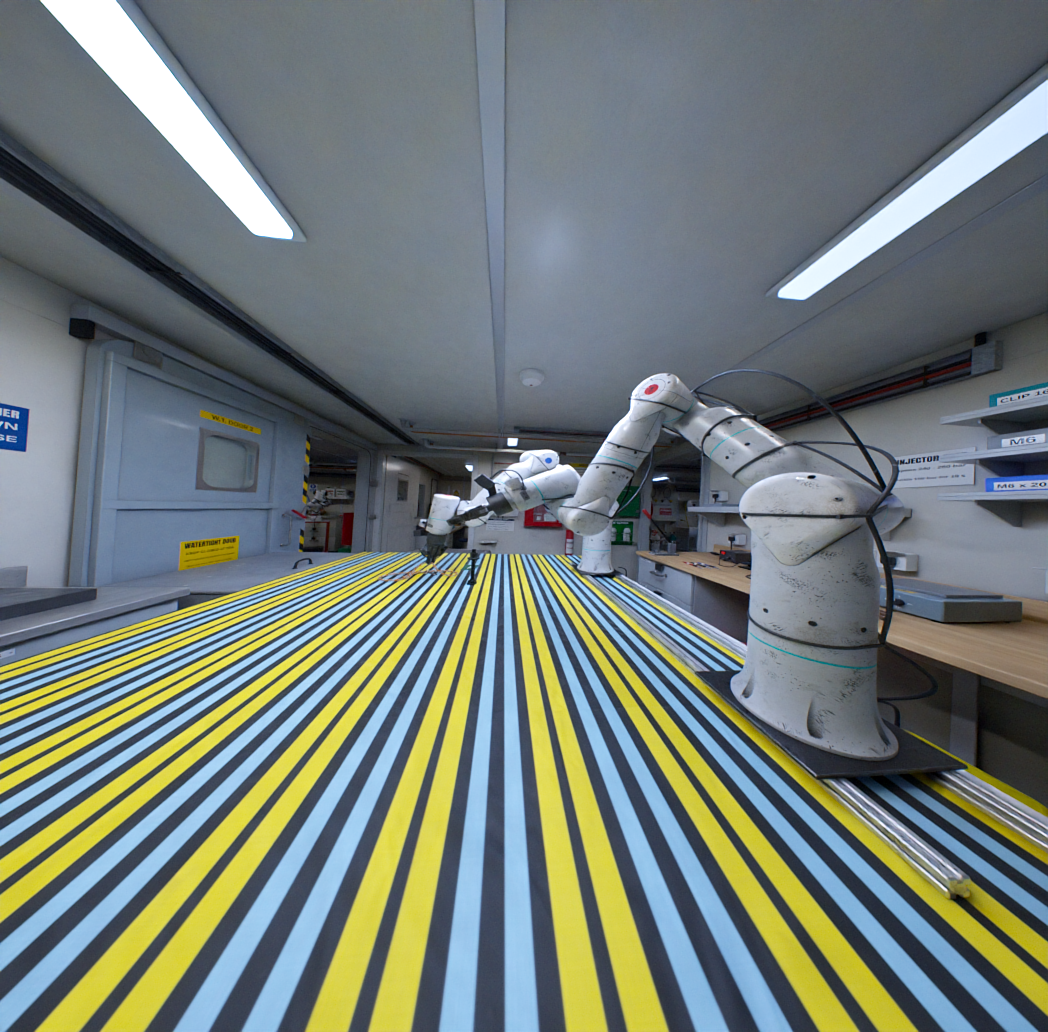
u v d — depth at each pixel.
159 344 1.052
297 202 0.588
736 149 0.479
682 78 0.403
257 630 0.600
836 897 0.208
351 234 0.654
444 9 0.353
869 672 0.325
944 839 0.248
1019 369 0.858
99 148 0.507
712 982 0.168
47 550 0.854
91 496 0.905
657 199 0.560
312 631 0.604
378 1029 0.150
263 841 0.230
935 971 0.175
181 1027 0.148
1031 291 0.750
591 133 0.465
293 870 0.213
